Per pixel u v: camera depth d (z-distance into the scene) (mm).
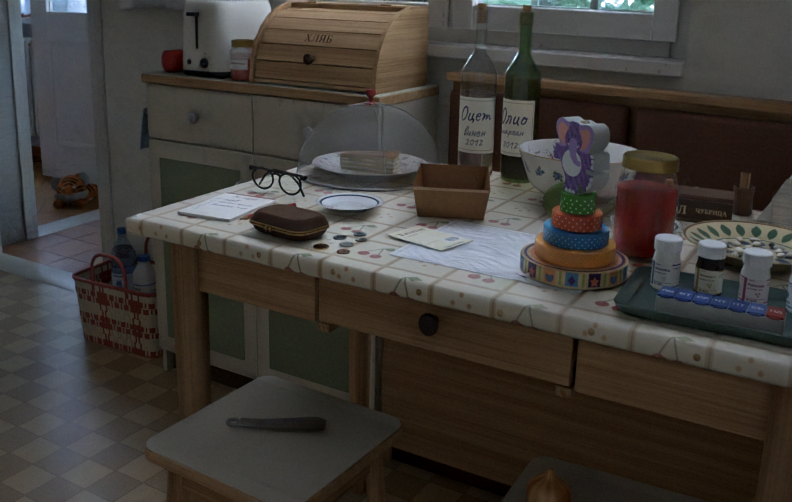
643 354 1064
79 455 2216
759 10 1885
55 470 2145
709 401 1032
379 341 2243
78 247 3893
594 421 1883
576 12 2128
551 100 2108
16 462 2174
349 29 2155
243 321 2457
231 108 2316
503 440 2017
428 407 2110
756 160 1883
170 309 2605
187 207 1445
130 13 2890
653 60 1994
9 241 3909
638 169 1207
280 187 1568
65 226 4178
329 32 2176
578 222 1132
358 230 1357
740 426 1018
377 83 2083
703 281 1079
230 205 1463
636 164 1208
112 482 2103
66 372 2675
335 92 2121
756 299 1049
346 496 2074
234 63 2288
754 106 1854
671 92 1945
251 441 1365
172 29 2805
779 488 988
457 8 2293
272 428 1399
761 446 1701
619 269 1126
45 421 2379
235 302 2456
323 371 2338
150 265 2936
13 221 3913
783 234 1320
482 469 2065
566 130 1142
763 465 992
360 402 2013
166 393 2560
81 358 2775
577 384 1120
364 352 1985
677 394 1051
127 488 2080
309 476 1274
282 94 2203
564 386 1135
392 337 1260
